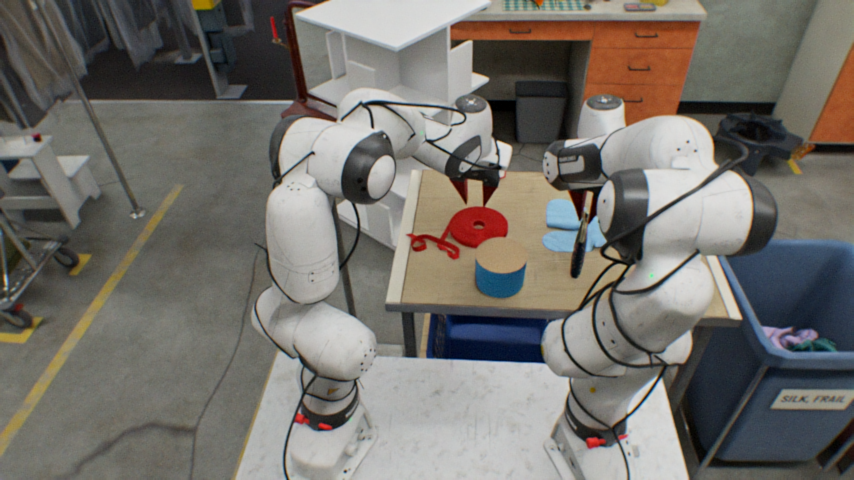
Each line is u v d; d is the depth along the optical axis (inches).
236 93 166.13
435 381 52.29
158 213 125.07
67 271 112.21
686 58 113.01
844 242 68.30
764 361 58.10
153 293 106.60
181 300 104.93
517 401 50.34
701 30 132.71
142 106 163.67
